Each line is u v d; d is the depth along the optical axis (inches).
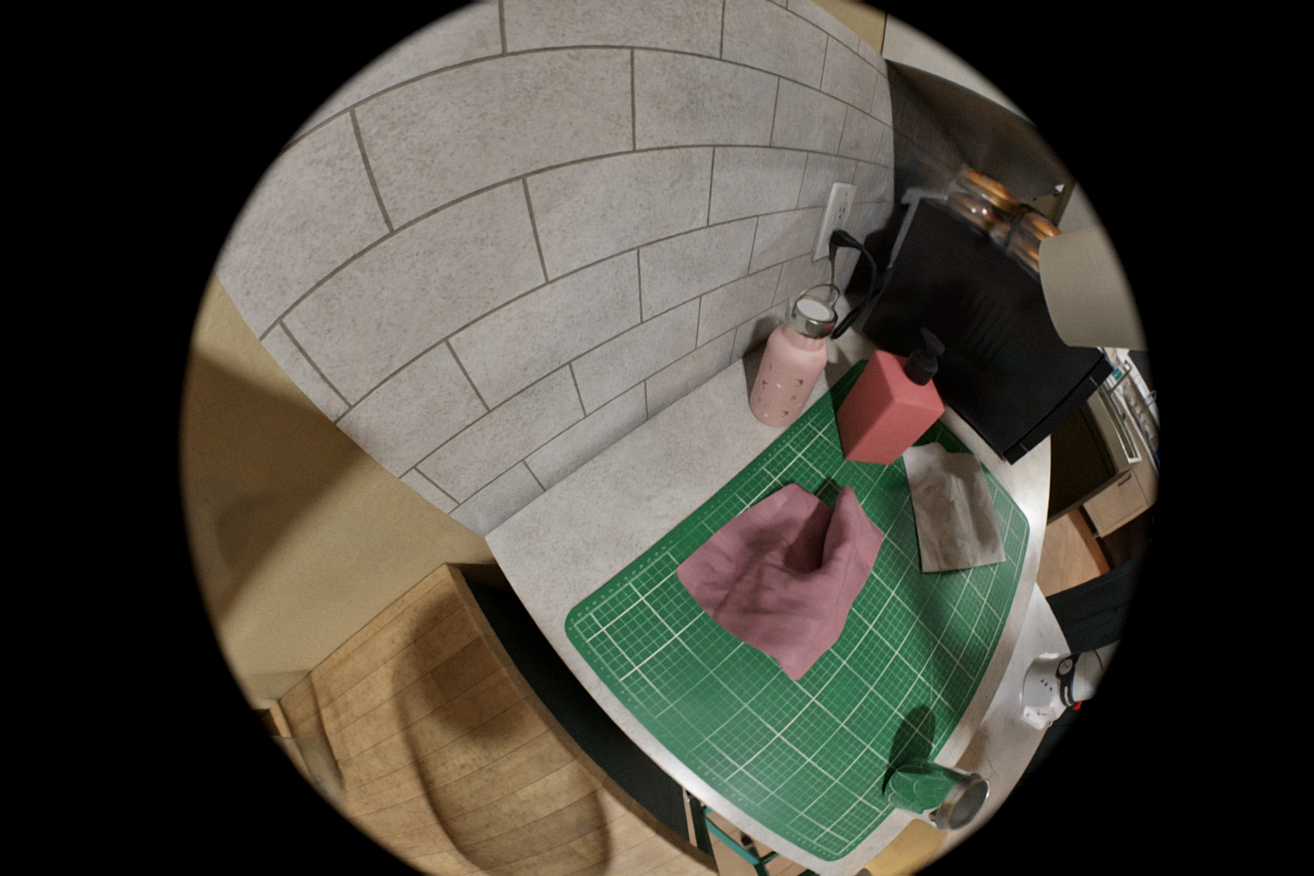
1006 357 12.07
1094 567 37.20
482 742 8.29
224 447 2.69
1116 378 27.02
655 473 14.85
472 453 9.60
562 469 13.99
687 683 10.21
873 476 14.75
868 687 9.63
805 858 5.29
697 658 10.72
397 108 2.07
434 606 11.14
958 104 6.11
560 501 14.03
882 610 11.34
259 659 4.46
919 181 17.97
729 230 10.39
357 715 7.38
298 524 5.54
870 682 9.73
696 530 13.39
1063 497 32.82
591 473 14.78
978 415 15.58
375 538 8.50
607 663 10.54
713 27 3.43
